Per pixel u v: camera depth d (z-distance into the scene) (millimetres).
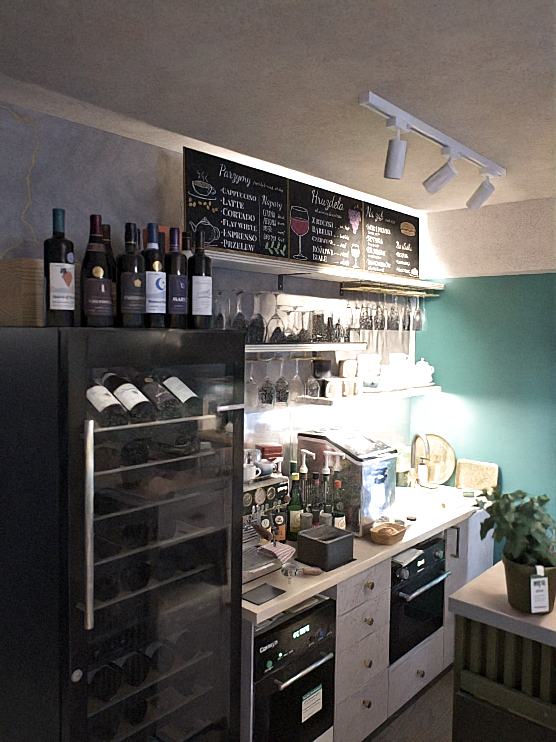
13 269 1683
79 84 1795
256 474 2447
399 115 1948
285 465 3046
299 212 2743
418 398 3917
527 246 3244
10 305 1700
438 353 3816
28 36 1504
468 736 1538
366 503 2801
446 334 3777
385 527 2806
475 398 3665
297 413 3098
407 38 1484
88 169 2169
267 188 2585
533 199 3218
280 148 2392
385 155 2465
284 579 2333
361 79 1729
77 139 2132
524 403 3474
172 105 1952
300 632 2259
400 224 3400
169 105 1952
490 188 2524
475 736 1525
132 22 1427
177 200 2470
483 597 1558
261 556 2393
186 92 1843
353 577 2514
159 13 1385
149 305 1736
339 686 2475
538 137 2211
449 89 1790
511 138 2227
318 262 2848
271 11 1369
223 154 2486
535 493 3448
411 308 3887
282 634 2183
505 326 3533
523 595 1470
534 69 1646
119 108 1985
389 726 2883
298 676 2188
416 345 3916
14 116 1965
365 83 1756
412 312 3883
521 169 2642
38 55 1608
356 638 2552
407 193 3128
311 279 3136
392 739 2791
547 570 1442
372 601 2633
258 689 2100
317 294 3179
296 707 2520
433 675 3102
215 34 1479
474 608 1514
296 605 2360
